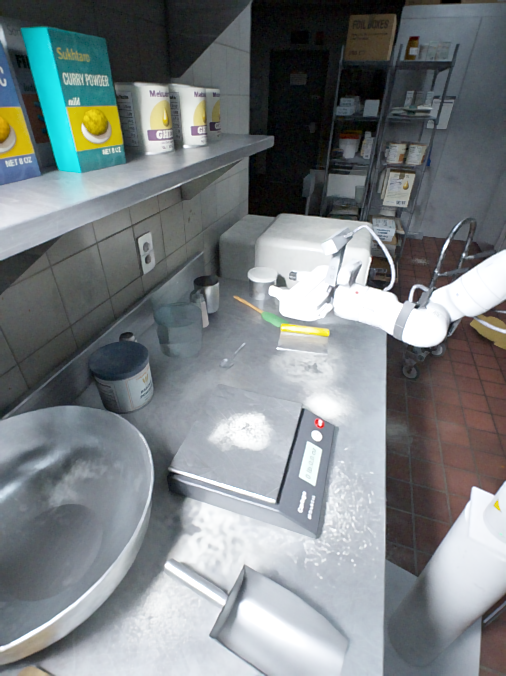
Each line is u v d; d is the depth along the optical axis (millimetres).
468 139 4045
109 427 654
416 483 1701
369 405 872
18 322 701
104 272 915
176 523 623
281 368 982
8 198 411
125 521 602
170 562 526
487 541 751
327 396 895
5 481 634
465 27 3569
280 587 492
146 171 568
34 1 611
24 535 600
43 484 655
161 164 625
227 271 1578
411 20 3659
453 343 2682
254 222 1657
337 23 5781
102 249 892
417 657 1105
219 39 1261
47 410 642
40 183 480
